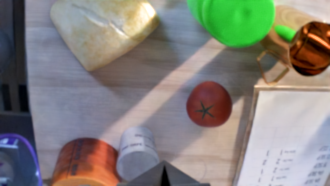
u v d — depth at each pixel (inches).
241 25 11.28
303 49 15.42
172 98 17.16
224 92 15.39
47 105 16.60
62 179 14.42
